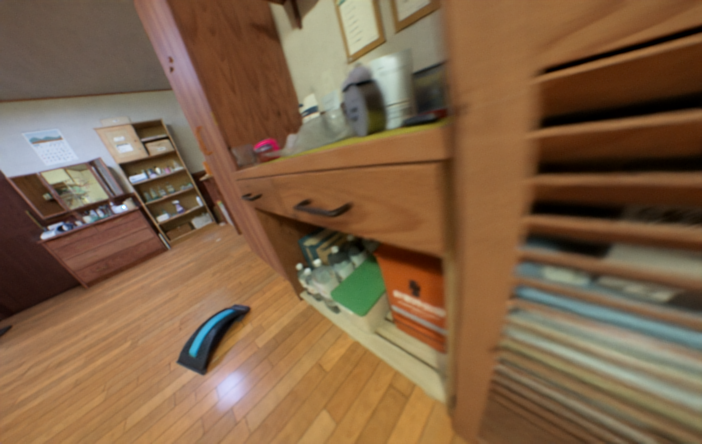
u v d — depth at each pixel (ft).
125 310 4.503
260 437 1.743
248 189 2.273
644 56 0.226
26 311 5.828
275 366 2.455
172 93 8.850
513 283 0.522
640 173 0.495
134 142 7.397
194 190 10.012
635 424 0.467
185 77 2.806
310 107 2.902
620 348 0.600
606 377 0.443
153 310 4.249
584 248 0.874
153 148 8.004
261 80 3.003
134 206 7.452
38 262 6.333
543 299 0.726
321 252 3.021
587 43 0.258
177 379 2.500
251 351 2.745
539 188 0.399
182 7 2.136
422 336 2.046
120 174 7.786
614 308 0.393
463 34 0.357
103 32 4.530
